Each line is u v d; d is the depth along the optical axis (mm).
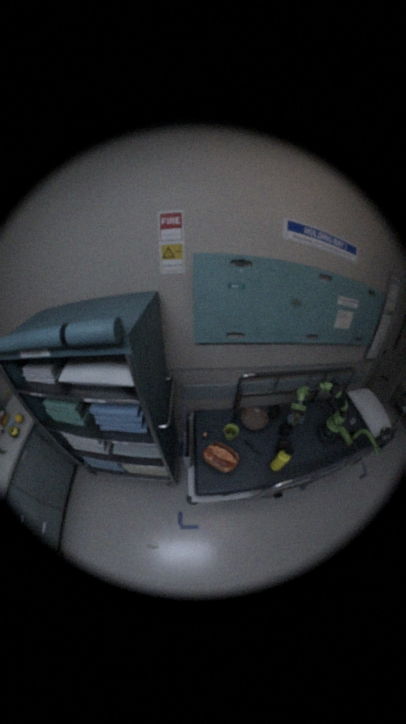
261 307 981
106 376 682
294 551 693
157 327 902
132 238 763
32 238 614
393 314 963
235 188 608
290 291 918
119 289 928
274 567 604
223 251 829
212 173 555
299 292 918
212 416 1238
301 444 981
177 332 1110
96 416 850
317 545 657
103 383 692
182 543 916
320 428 1011
